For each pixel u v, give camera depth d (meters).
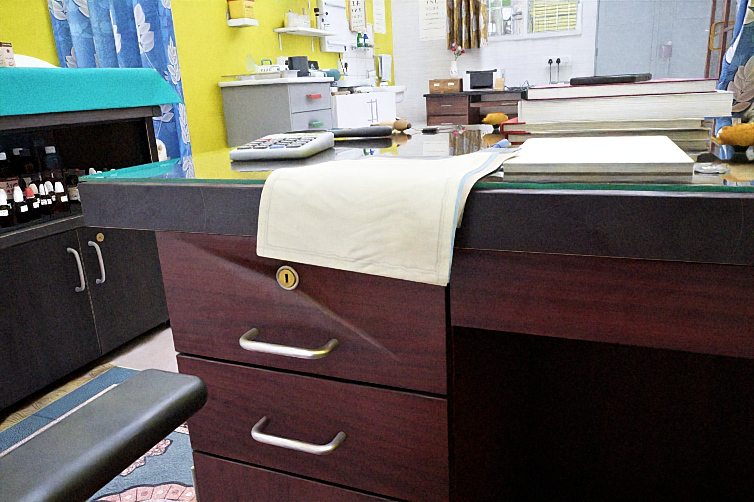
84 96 1.694
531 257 0.472
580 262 0.458
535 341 1.087
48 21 2.315
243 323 0.613
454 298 0.510
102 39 2.234
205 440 0.688
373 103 4.306
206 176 0.581
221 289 0.612
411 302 0.527
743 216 0.395
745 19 1.539
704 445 1.019
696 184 0.405
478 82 5.307
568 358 1.071
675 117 0.659
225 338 0.629
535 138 0.675
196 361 0.657
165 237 0.622
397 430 0.574
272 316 0.595
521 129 0.723
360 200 0.489
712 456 1.019
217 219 0.572
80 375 1.818
